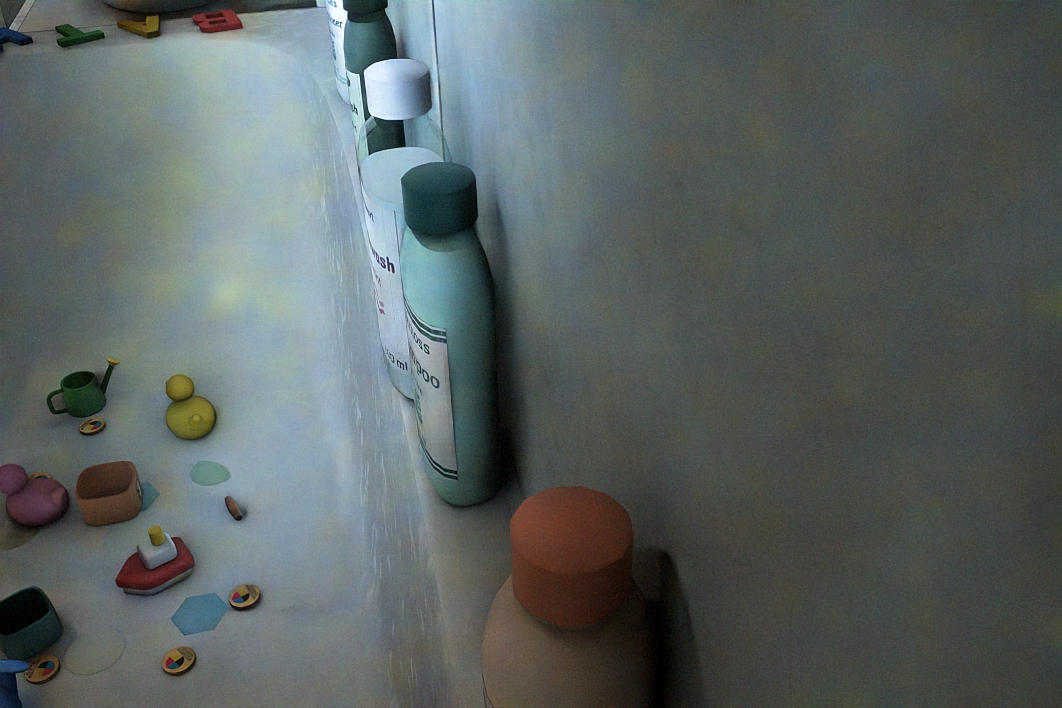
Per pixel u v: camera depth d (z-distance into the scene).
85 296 1.448
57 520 1.173
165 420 1.321
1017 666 0.149
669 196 0.268
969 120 0.141
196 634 1.033
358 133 0.884
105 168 1.412
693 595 0.299
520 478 0.596
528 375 0.518
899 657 0.183
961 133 0.144
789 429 0.215
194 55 1.372
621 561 0.302
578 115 0.346
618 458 0.362
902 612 0.180
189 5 1.668
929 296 0.157
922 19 0.149
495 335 0.610
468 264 0.519
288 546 1.130
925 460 0.165
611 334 0.346
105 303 1.454
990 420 0.147
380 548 0.964
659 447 0.311
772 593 0.239
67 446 1.281
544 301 0.450
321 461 1.238
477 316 0.529
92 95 1.368
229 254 1.476
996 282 0.141
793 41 0.188
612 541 0.305
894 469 0.175
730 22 0.214
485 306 0.530
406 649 0.801
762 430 0.230
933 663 0.172
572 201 0.373
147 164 1.422
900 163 0.160
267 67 1.349
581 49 0.330
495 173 0.525
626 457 0.351
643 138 0.282
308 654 1.006
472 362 0.544
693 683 0.313
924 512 0.168
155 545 1.070
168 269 1.467
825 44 0.177
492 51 0.483
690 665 0.313
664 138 0.265
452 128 0.660
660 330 0.293
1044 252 0.130
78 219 1.427
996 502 0.148
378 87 0.584
